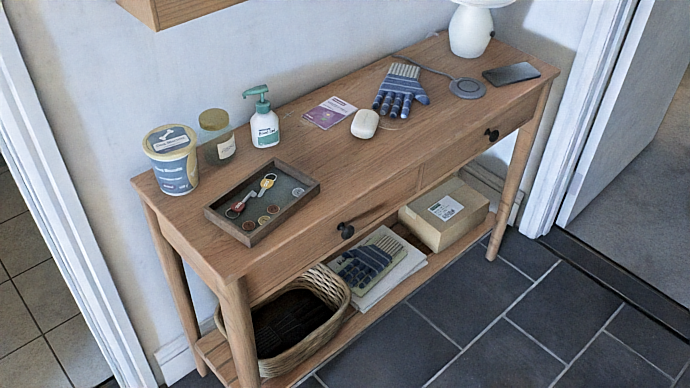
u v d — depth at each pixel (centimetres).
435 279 202.3
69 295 194.0
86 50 100.6
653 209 229.9
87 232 119.8
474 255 210.7
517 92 146.0
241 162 123.9
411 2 156.2
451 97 143.7
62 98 102.3
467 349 181.7
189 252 117.1
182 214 112.1
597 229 221.2
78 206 114.8
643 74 188.3
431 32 165.8
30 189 107.3
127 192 123.9
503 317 191.0
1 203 226.0
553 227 222.0
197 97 123.4
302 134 131.5
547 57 177.4
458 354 180.6
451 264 207.6
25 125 98.7
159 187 117.7
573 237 217.9
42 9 91.7
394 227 192.9
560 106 179.9
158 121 119.7
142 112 115.8
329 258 182.5
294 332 158.3
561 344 183.5
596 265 207.9
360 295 167.8
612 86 177.7
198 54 117.7
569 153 189.1
